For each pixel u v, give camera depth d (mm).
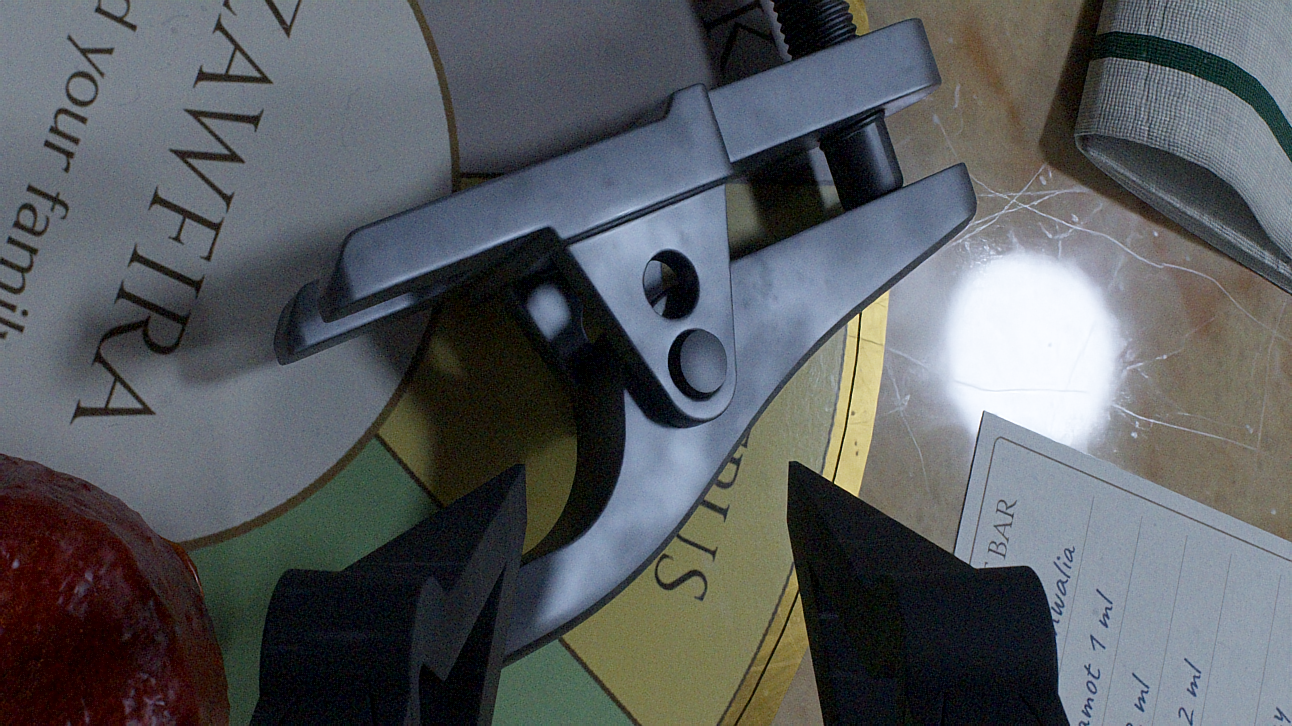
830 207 370
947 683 182
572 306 327
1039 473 382
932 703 181
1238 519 400
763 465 359
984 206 384
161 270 320
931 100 382
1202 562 395
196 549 317
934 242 343
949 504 374
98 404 314
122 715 254
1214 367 402
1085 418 388
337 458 328
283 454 325
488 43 346
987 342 381
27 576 252
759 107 323
